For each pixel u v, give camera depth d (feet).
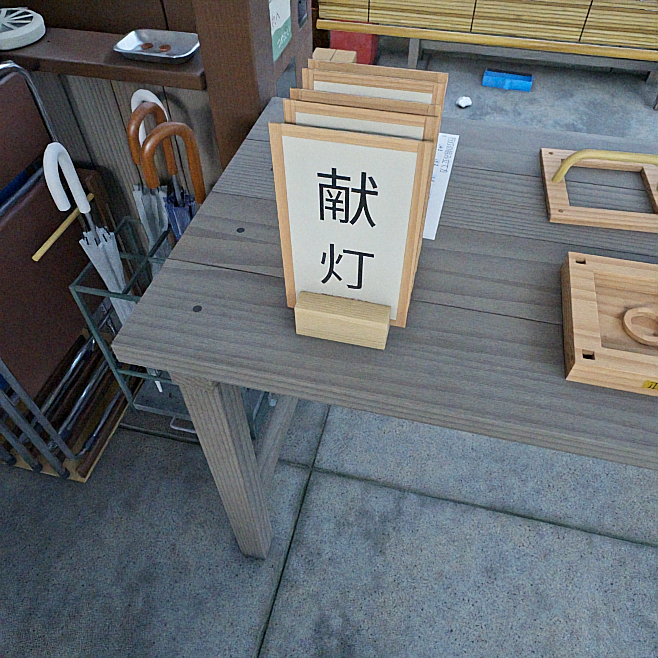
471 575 4.083
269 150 3.083
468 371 2.071
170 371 2.198
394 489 4.527
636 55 2.815
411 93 1.816
